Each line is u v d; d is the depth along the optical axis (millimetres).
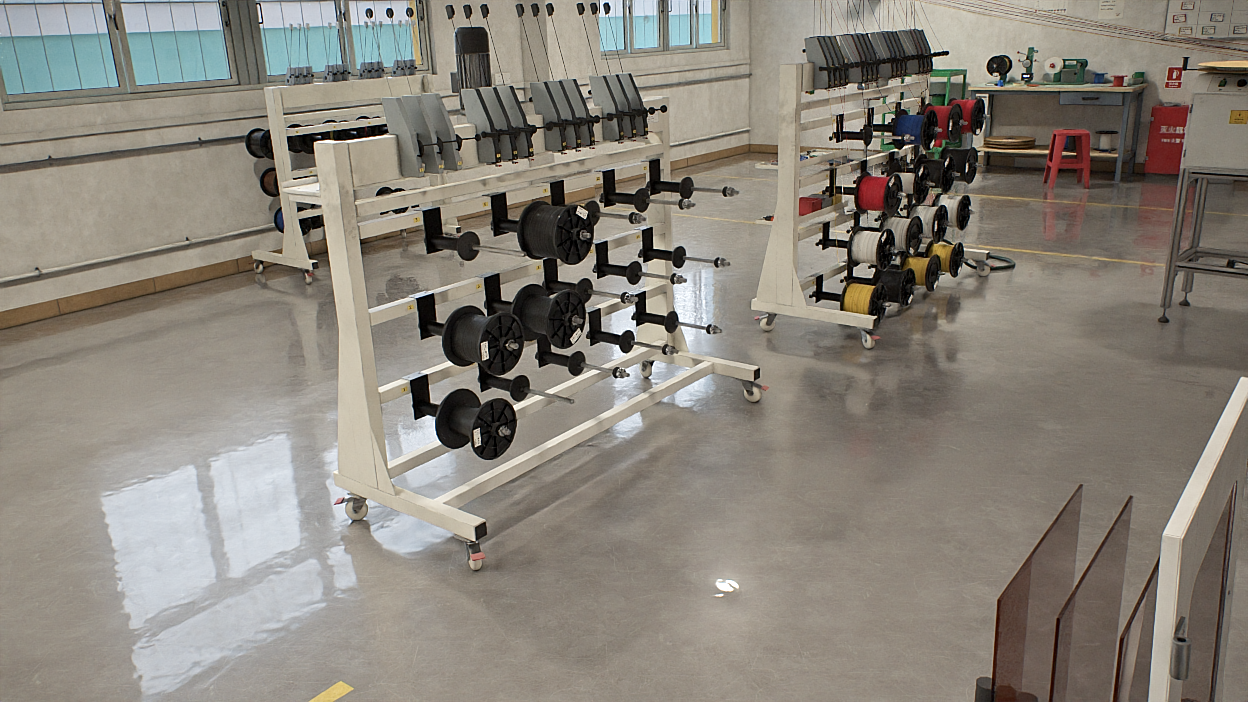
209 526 3174
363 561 2930
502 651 2484
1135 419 3719
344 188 2756
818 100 4632
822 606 2622
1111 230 6811
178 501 3353
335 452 3696
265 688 2378
